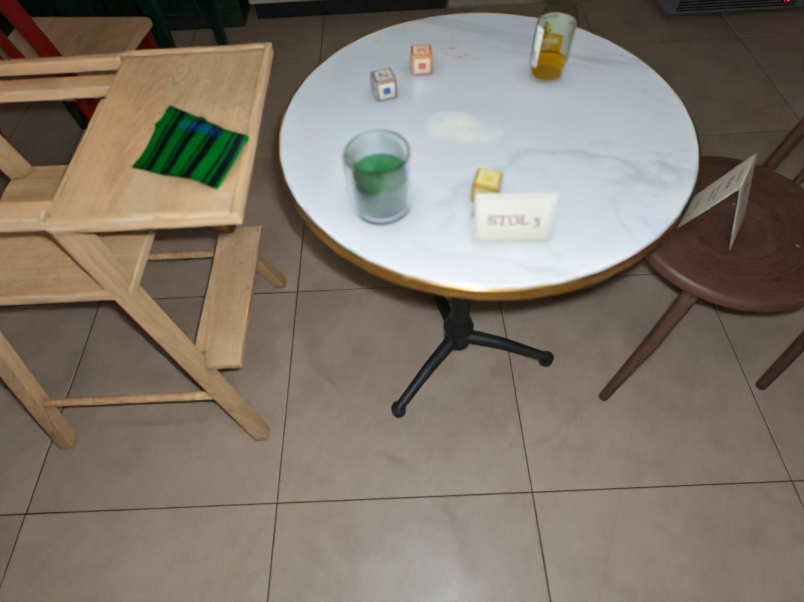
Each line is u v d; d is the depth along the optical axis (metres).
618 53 0.840
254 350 1.408
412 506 1.166
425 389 1.324
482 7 2.363
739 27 2.188
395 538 1.130
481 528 1.135
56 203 0.678
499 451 1.227
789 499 1.142
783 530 1.108
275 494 1.193
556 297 1.464
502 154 0.716
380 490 1.188
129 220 0.648
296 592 1.080
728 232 0.999
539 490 1.174
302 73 2.129
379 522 1.150
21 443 1.287
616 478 1.182
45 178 1.007
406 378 1.343
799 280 0.928
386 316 1.452
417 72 0.823
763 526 1.114
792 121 1.841
